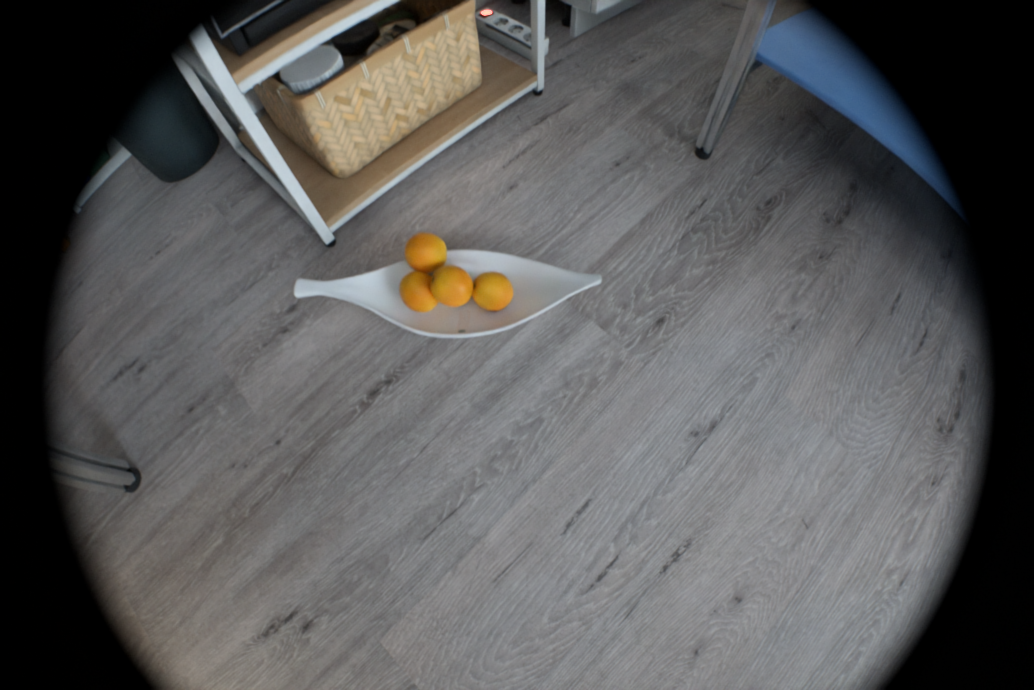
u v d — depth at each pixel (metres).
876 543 0.559
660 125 0.847
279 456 0.640
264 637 0.551
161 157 0.780
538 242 0.754
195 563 0.587
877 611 0.526
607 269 0.730
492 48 0.959
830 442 0.614
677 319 0.693
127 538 0.600
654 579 0.563
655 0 1.028
